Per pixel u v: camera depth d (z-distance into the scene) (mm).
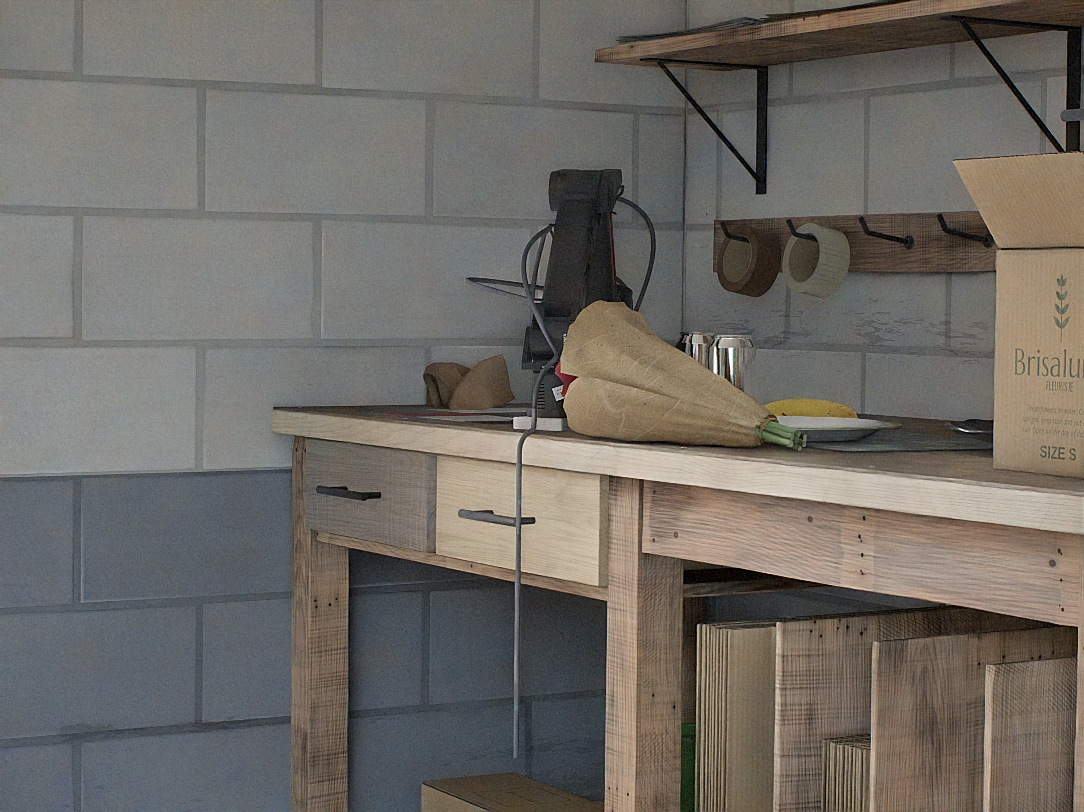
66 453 3690
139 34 3720
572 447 3069
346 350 3924
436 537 3423
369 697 3974
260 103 3828
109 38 3696
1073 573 2348
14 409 3646
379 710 3986
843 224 3831
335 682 3835
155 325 3755
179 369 3779
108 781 3748
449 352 4020
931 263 3650
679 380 2927
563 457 3088
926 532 2537
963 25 3299
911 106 3717
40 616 3681
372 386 3951
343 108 3903
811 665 2891
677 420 2916
